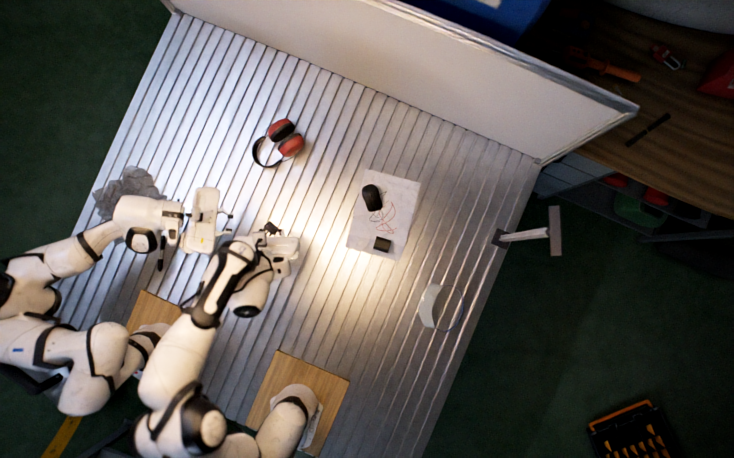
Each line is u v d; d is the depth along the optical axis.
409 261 1.476
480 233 1.468
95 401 1.070
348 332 1.454
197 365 0.873
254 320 1.455
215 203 1.217
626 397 2.333
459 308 1.458
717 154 1.473
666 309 2.351
